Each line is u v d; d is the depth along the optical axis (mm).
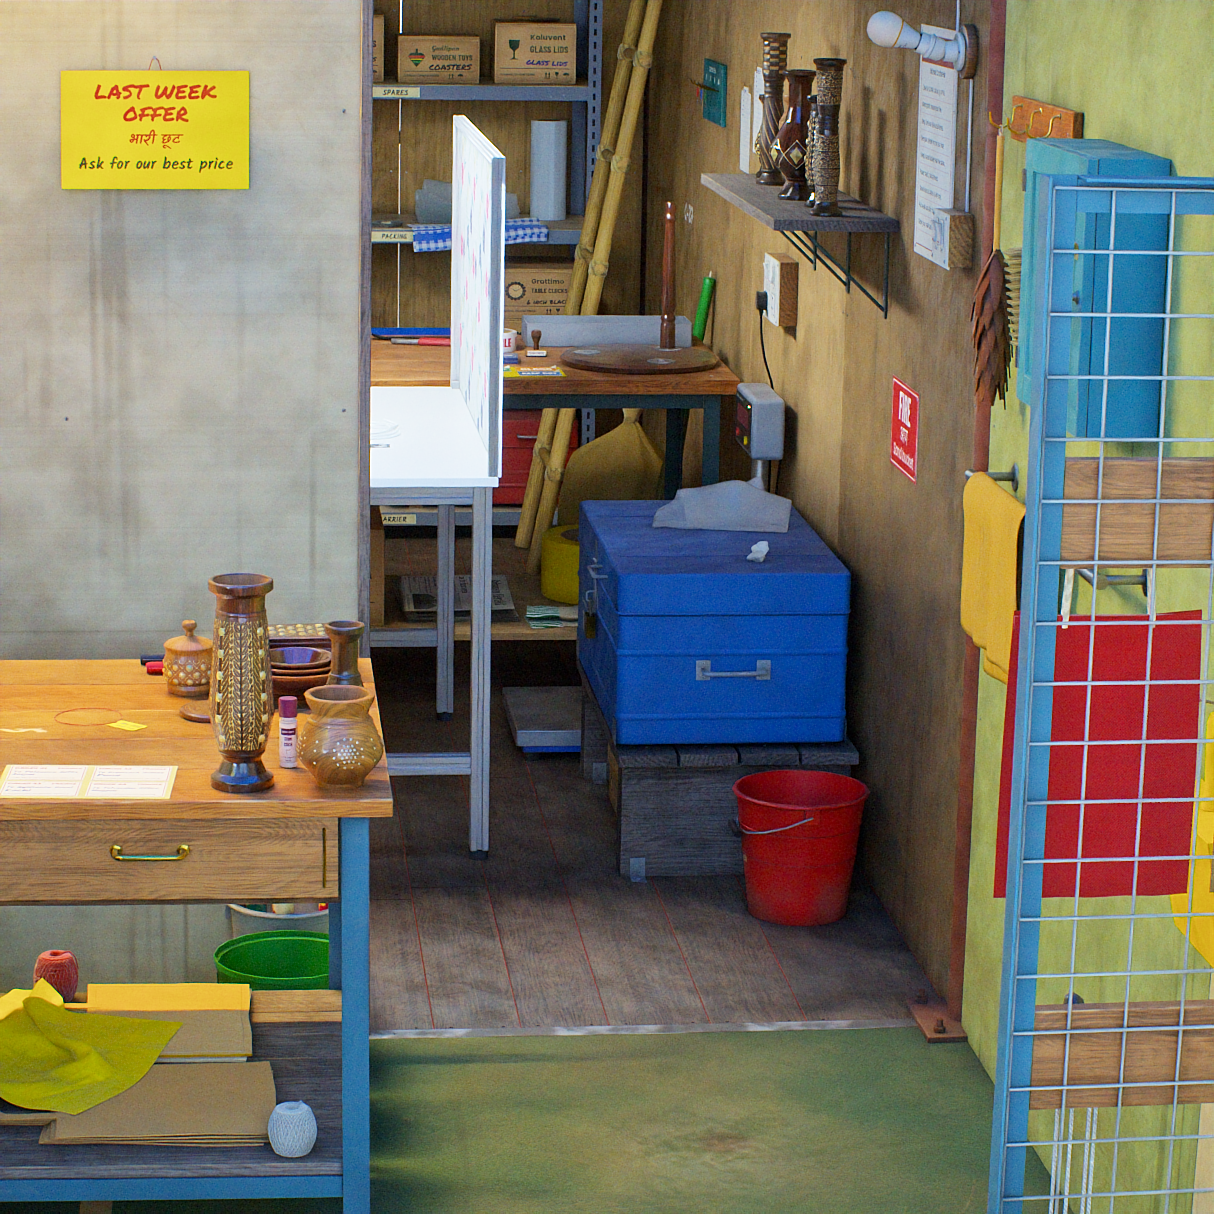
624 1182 4772
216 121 4999
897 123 5933
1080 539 2526
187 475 5127
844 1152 4900
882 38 5261
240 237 5052
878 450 6145
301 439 5135
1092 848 2637
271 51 4992
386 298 9692
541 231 9222
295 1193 4102
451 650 7381
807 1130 4987
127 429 5100
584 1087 5155
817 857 5939
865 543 6282
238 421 5117
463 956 5781
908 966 5768
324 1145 4160
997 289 4918
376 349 7808
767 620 6192
